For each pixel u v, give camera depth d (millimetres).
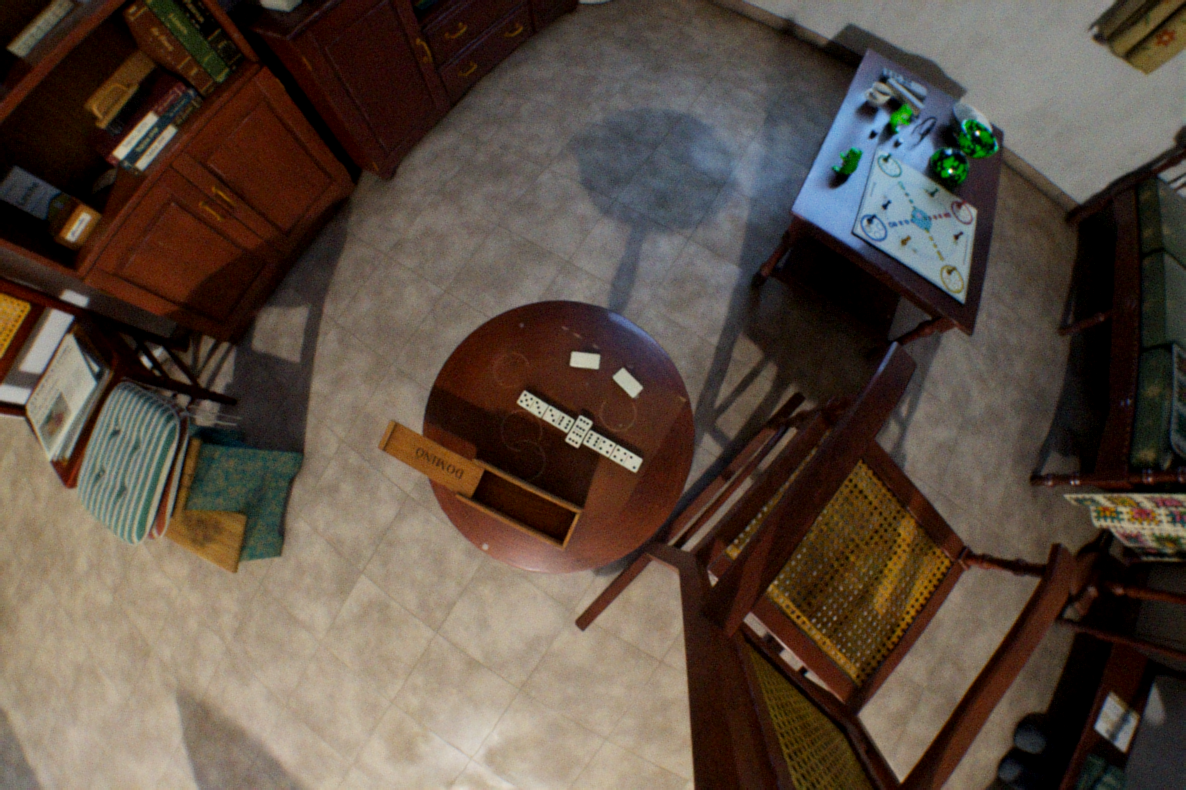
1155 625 876
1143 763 702
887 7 1297
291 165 1112
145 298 878
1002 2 1012
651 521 630
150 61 742
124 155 688
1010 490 1149
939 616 1062
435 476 607
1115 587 933
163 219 828
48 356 849
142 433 697
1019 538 1107
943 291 850
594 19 1683
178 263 929
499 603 1109
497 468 637
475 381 684
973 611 1058
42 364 840
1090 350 1271
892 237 878
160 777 914
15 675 964
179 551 1123
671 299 1317
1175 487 725
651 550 1037
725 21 1686
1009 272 1354
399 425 625
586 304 713
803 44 1654
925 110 1002
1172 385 783
